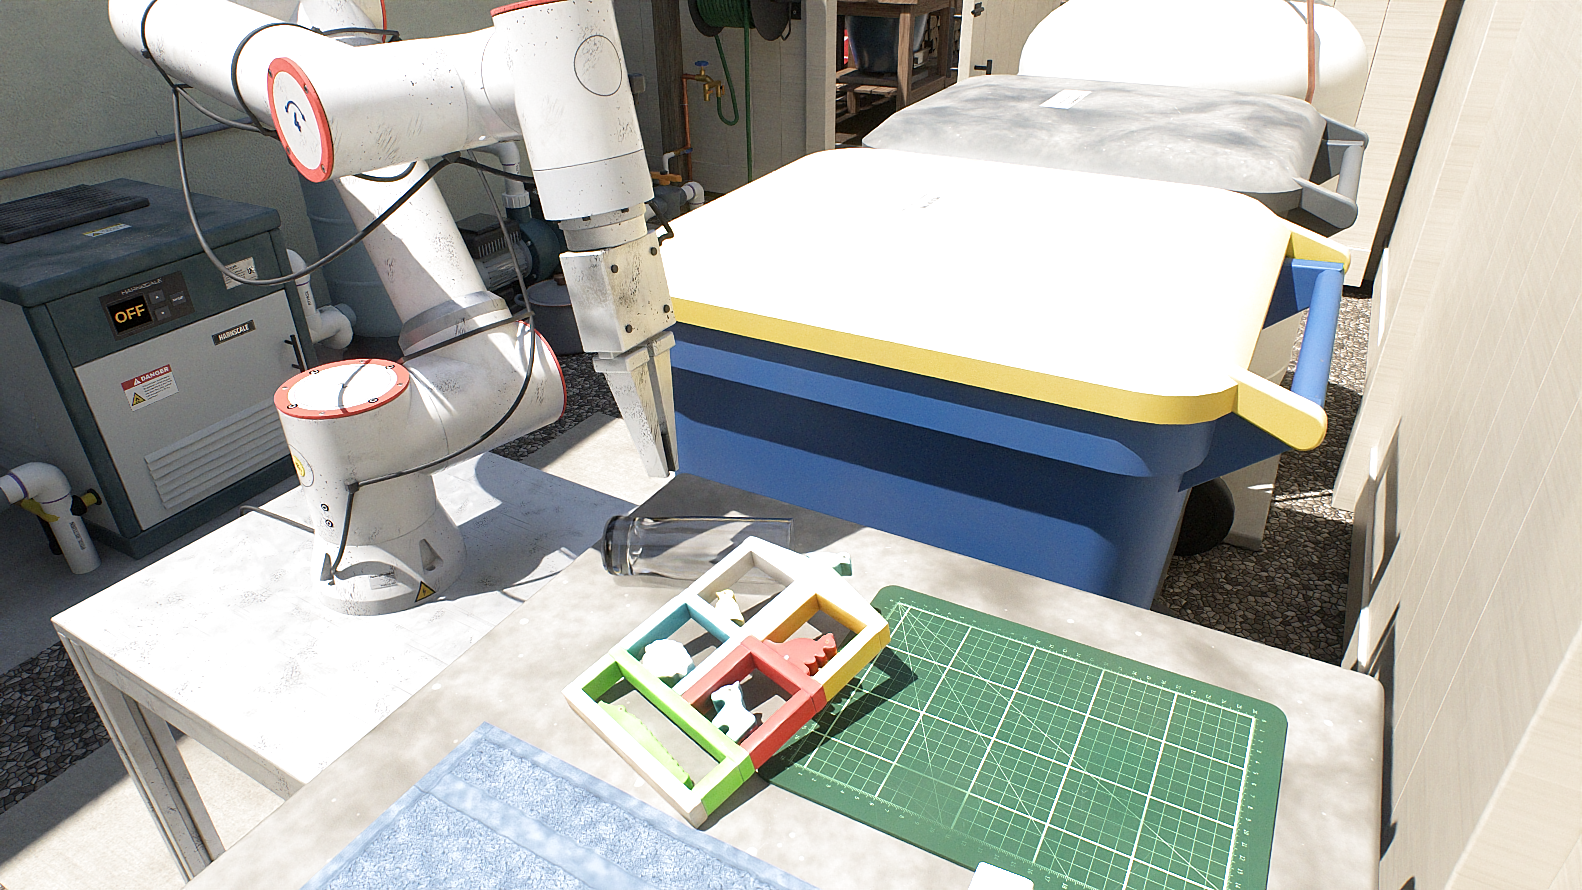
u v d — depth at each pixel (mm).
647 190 679
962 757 634
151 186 2627
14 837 1657
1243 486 2476
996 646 725
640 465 2676
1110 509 946
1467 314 1617
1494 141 1811
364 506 900
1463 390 1482
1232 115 1578
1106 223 1106
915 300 949
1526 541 969
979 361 907
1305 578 2216
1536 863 698
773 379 1047
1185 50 1973
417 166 972
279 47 671
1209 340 871
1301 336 3356
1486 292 1506
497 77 652
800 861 573
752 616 764
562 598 786
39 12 2718
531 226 3653
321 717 828
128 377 2219
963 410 948
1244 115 1576
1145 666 704
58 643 2087
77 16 2800
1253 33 1964
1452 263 1926
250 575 999
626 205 664
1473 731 777
